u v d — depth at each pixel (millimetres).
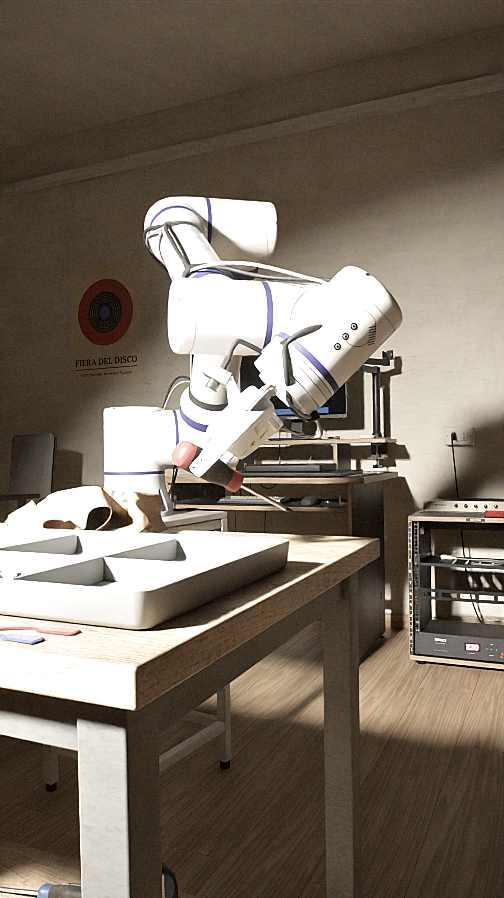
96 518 998
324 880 1359
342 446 3117
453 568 3174
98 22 3008
